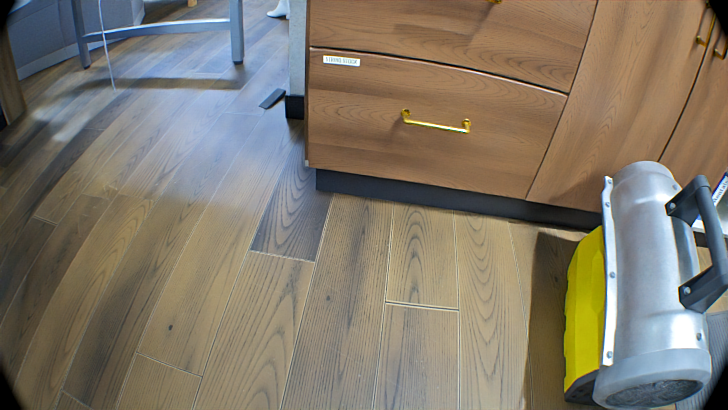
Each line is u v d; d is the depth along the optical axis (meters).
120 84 1.413
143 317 0.635
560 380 0.603
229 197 0.919
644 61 0.534
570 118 0.668
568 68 0.595
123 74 1.501
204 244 0.799
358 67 0.670
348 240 0.851
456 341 0.677
